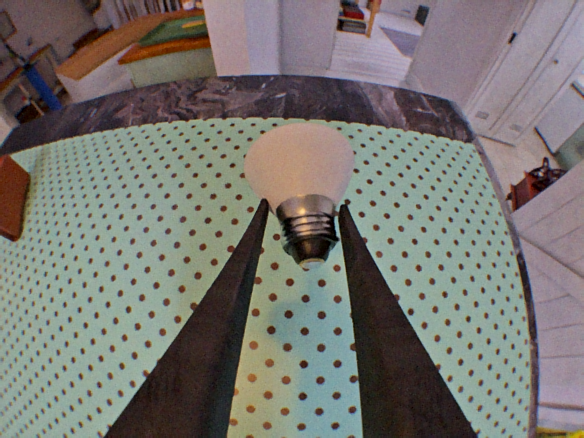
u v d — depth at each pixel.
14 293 0.225
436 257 0.287
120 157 0.353
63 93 2.041
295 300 0.261
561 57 0.723
